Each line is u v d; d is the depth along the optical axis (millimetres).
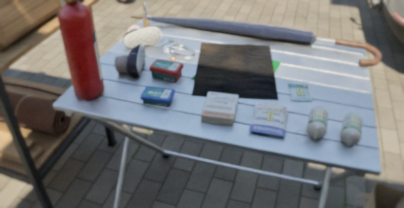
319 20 3039
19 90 1664
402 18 2076
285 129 808
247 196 1537
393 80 2275
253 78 988
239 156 1734
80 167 1671
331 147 771
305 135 808
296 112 872
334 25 2962
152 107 891
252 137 801
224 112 838
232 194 1547
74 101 912
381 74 2335
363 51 1129
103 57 1095
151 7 3258
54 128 1352
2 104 1015
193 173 1648
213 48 1129
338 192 1539
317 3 3371
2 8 954
